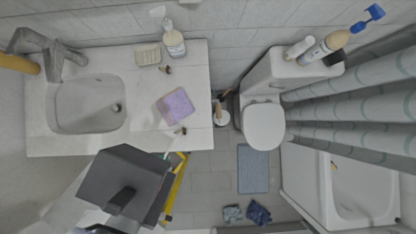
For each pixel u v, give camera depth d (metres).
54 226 0.368
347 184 0.970
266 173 1.225
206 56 0.391
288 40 0.425
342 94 0.610
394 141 0.383
